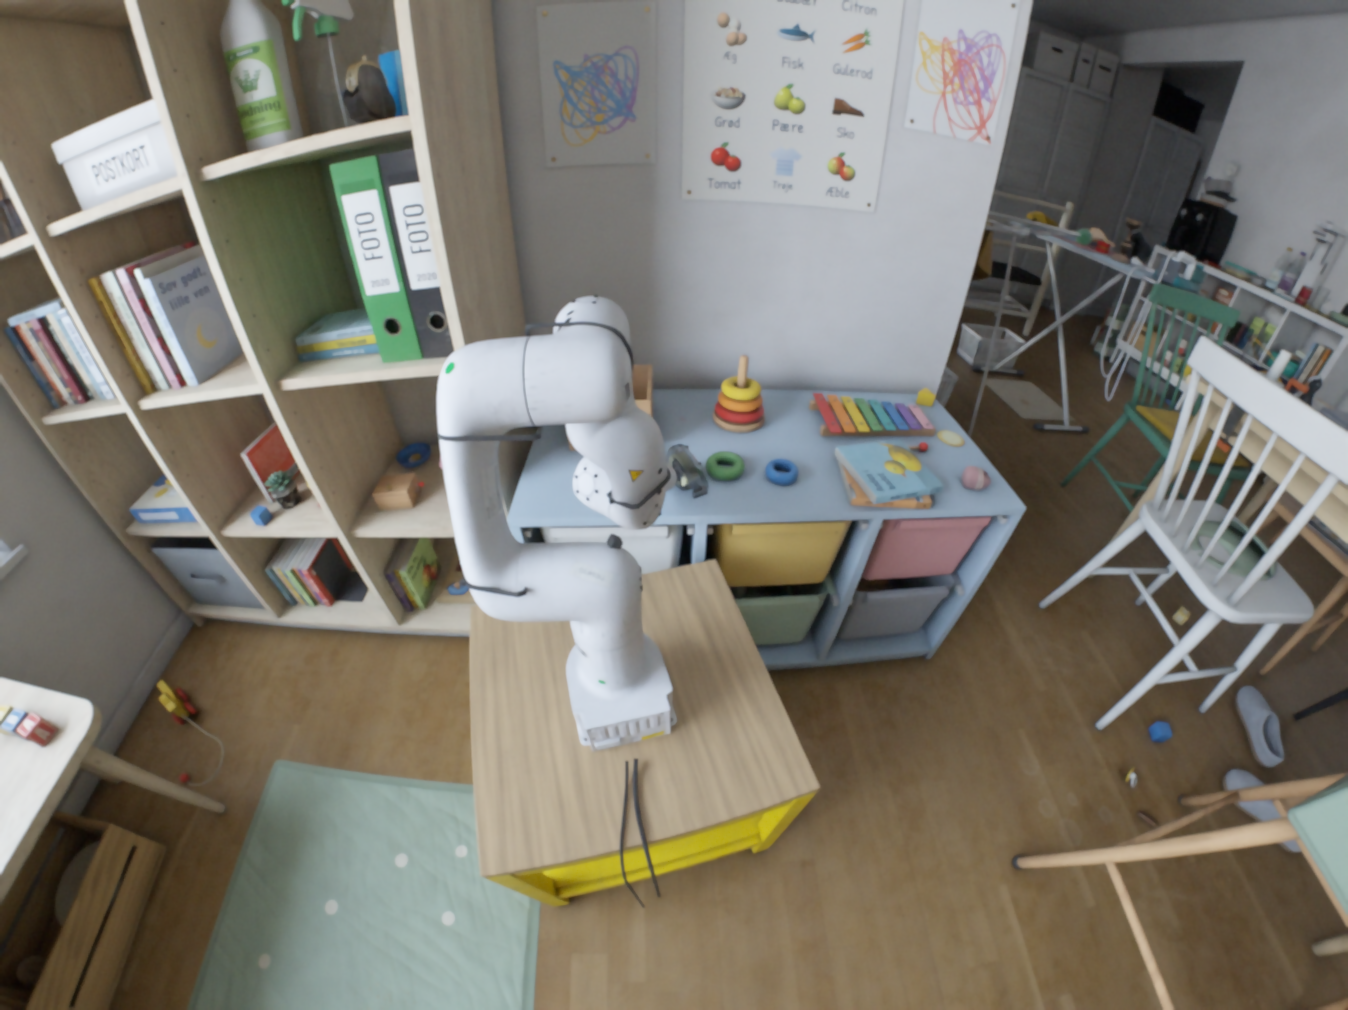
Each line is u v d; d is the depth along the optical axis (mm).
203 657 1048
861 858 804
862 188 845
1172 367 1317
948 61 672
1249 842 395
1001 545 882
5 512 593
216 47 417
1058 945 621
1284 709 905
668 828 505
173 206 680
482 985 608
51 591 693
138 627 935
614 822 509
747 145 792
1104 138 2893
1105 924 630
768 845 781
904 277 971
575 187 832
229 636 1114
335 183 525
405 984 588
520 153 779
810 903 744
